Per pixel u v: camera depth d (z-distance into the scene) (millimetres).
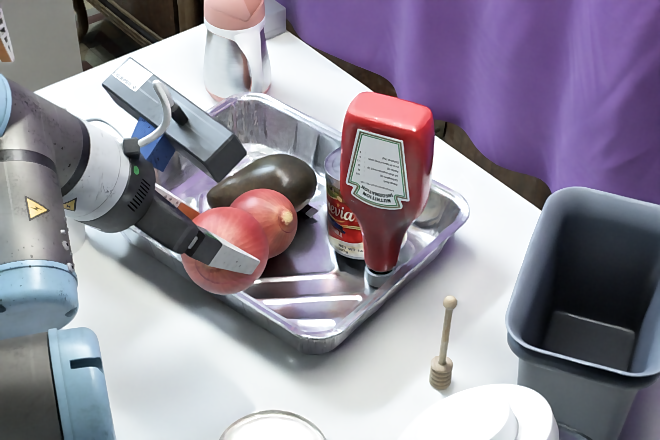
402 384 1092
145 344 1122
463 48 1316
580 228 1098
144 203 821
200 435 1044
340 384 1090
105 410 484
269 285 1182
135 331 1134
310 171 1232
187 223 824
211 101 1410
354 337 1134
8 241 673
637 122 1124
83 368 488
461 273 1201
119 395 1076
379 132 1042
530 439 795
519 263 1214
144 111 836
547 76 1228
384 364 1109
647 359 960
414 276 1186
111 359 1108
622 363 1110
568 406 993
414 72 1361
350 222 1173
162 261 1192
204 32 1520
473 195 1292
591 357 1115
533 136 1283
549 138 1272
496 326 1148
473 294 1179
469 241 1237
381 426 1055
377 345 1127
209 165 799
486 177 1315
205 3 1331
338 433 1048
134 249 1219
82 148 764
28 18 2280
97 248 1219
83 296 1168
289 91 1428
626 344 1128
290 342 1112
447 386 1088
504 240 1239
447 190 1209
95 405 482
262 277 1188
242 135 1340
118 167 794
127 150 803
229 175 1307
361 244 1183
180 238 824
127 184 803
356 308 1088
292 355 1115
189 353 1115
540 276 1023
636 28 1071
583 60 1154
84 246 1221
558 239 1077
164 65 1464
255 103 1326
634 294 1118
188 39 1508
